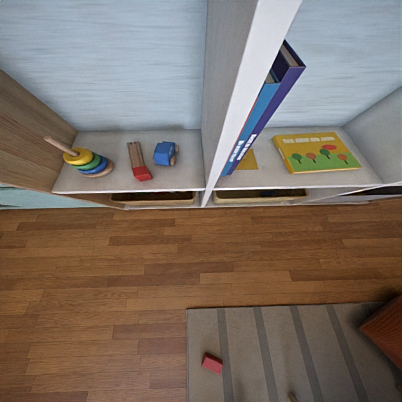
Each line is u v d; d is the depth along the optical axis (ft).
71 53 0.789
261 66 0.255
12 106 0.903
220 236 2.301
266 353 1.682
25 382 1.596
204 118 0.980
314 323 1.803
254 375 1.603
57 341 1.747
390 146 1.101
